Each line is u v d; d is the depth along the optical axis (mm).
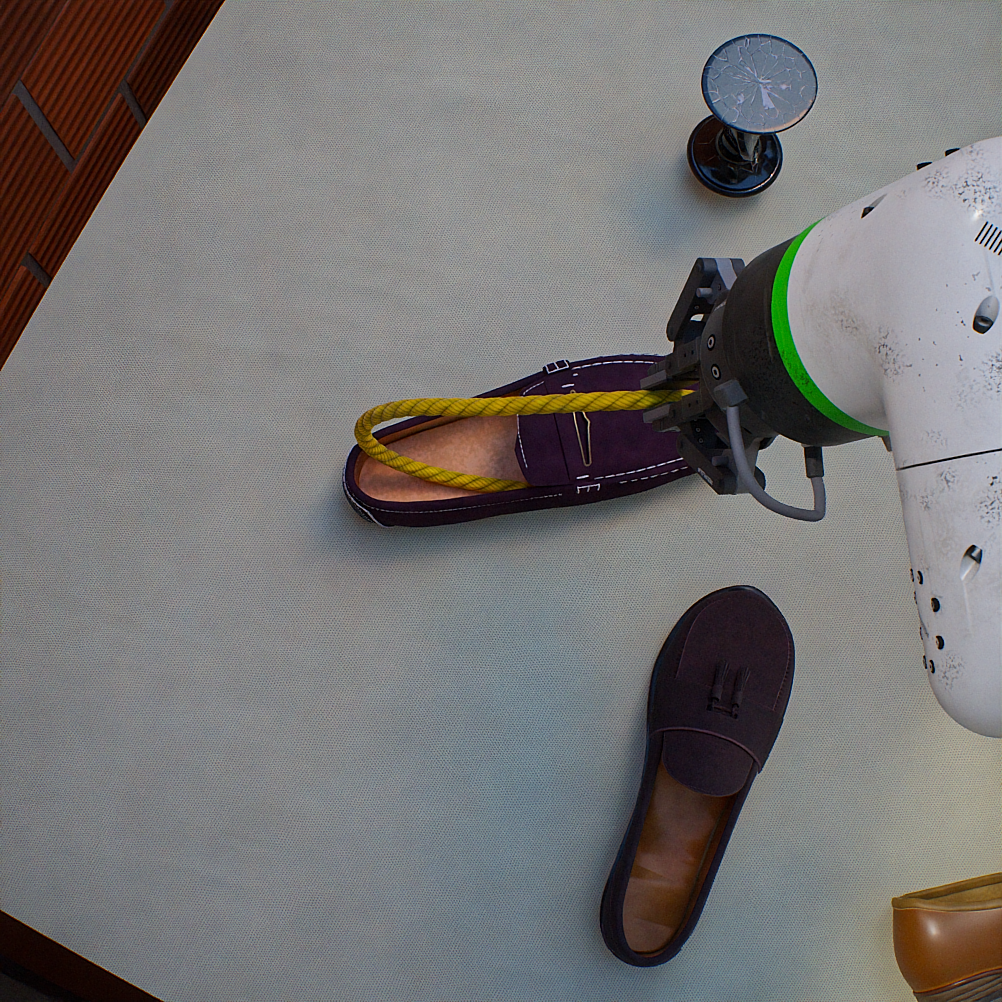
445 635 1089
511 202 1146
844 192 1146
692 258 1137
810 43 1169
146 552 1101
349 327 1130
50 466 1113
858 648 1085
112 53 1467
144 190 1151
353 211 1146
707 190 1147
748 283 701
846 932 1049
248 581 1097
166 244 1143
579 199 1146
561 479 1040
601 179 1149
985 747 1071
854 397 640
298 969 1048
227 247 1142
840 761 1071
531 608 1092
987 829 1061
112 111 1528
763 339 679
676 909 1029
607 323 1129
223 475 1111
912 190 579
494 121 1158
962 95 1160
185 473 1111
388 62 1168
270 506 1106
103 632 1091
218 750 1076
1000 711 565
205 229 1145
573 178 1149
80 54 1402
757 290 688
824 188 1147
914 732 1074
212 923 1054
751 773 1021
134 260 1141
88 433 1117
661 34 1170
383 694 1082
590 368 1062
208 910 1056
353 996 1044
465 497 1042
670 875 1034
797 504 1104
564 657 1086
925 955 992
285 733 1078
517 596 1094
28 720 1080
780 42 1008
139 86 1565
